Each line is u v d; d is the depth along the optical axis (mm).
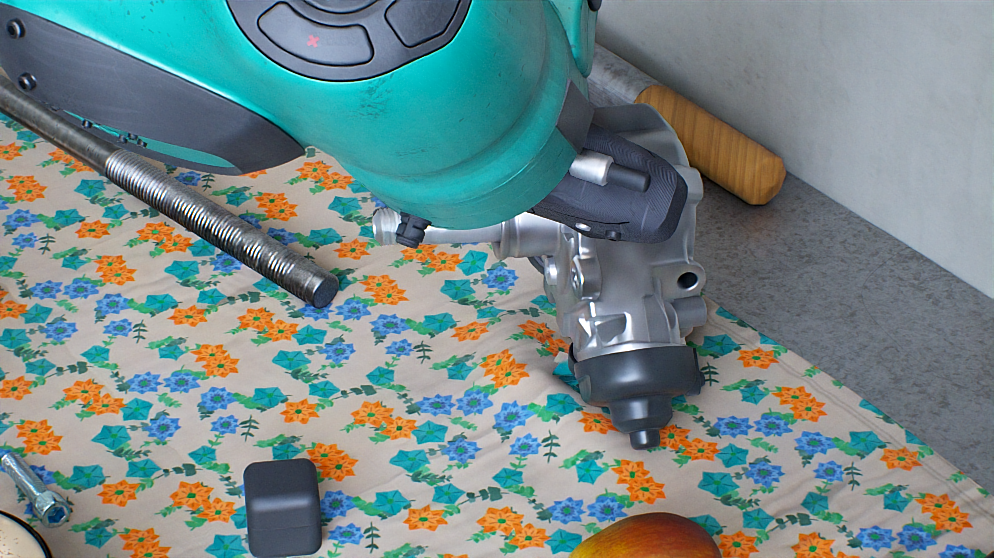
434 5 682
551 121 791
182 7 704
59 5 730
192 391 1158
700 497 1093
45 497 1072
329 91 684
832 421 1138
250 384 1162
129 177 1267
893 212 1261
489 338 1181
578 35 813
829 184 1296
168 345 1188
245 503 1043
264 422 1138
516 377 1150
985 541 1068
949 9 1174
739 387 1159
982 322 1203
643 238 906
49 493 1074
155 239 1264
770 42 1294
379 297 1221
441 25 684
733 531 1074
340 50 679
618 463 1107
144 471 1109
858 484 1100
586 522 1079
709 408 1146
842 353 1183
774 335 1195
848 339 1192
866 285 1230
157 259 1249
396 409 1146
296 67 682
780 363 1175
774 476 1105
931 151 1221
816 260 1248
